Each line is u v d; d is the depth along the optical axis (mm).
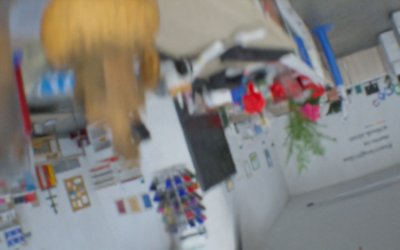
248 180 9314
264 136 12092
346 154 12020
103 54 421
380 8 4850
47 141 6469
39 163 3965
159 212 3455
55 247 5852
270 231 9198
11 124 308
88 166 7587
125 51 440
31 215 5611
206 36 1013
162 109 3725
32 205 5645
